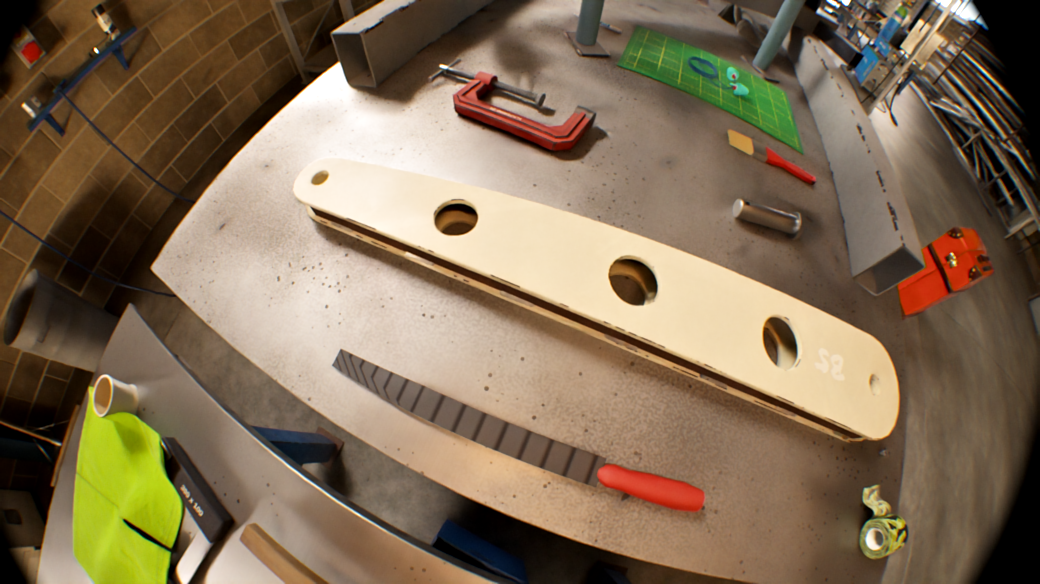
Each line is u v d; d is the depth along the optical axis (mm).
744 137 500
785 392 285
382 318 362
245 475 284
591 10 527
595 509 287
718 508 280
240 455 292
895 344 350
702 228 420
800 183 479
